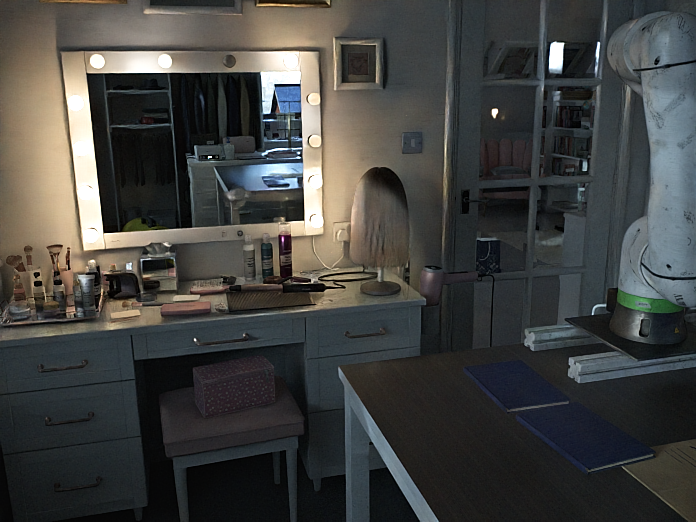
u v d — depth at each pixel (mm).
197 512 2382
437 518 906
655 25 1108
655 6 2812
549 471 1012
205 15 2361
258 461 2701
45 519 2169
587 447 1052
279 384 2355
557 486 975
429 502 941
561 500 942
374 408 1216
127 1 2285
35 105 2289
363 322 2299
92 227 2406
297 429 2145
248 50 2428
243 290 2288
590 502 936
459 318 2933
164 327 2103
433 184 2745
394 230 2256
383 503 2421
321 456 2384
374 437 1213
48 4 2226
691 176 1141
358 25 2509
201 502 2439
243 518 2346
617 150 2934
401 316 2328
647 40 1121
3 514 2188
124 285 2331
